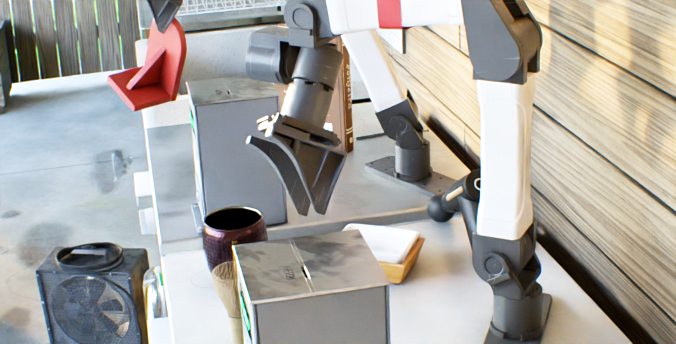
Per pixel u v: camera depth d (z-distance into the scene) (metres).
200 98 1.546
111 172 4.326
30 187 4.200
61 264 2.735
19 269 3.451
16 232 3.757
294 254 1.018
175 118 2.352
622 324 1.353
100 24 5.617
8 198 4.092
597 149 1.381
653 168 1.222
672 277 1.197
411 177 1.742
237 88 1.587
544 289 1.373
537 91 1.574
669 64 1.150
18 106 5.362
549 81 1.521
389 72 1.690
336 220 1.633
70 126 4.970
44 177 4.306
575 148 1.452
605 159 1.366
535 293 1.224
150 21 3.089
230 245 1.364
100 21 5.611
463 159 1.992
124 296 2.765
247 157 1.575
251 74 1.295
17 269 3.452
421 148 1.730
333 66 1.252
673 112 1.155
